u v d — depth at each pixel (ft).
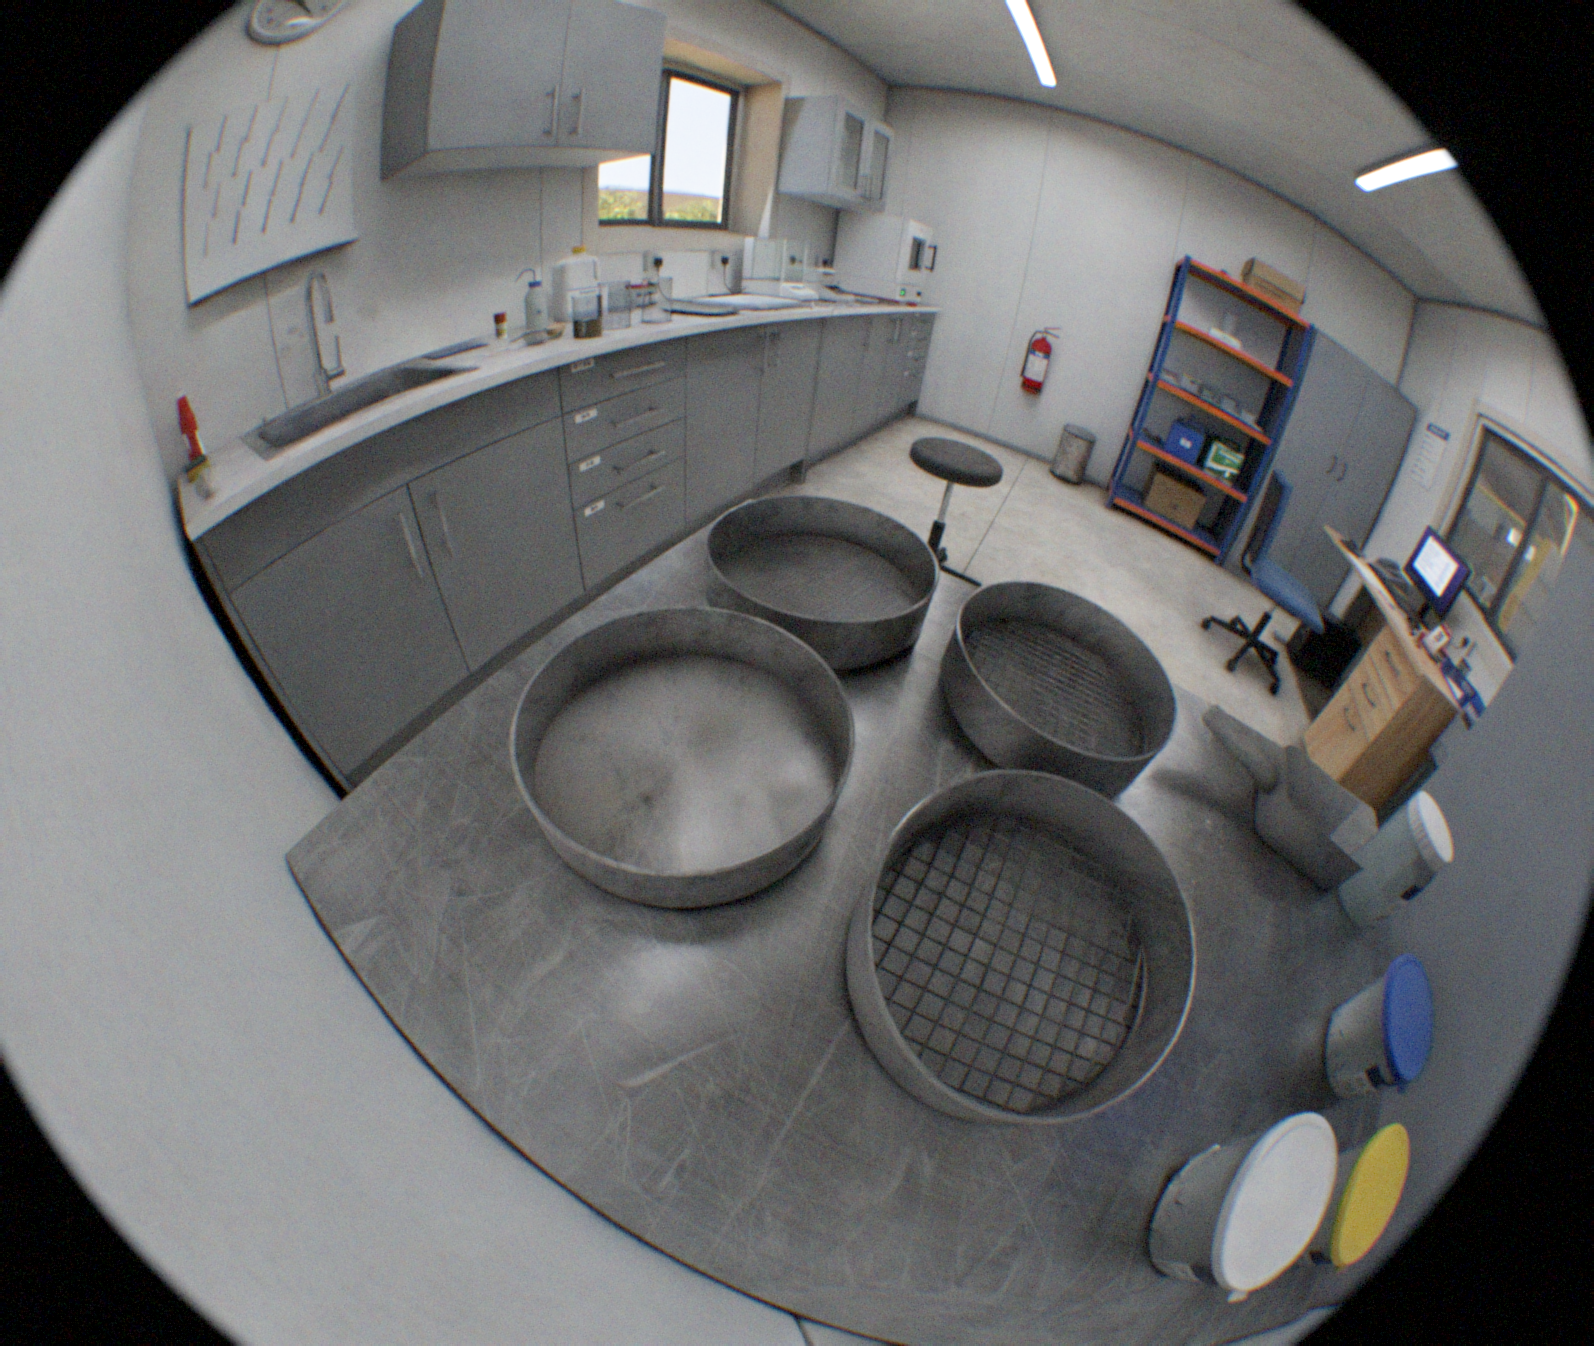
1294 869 0.970
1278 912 0.883
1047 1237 0.456
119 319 0.740
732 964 0.862
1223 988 0.769
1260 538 5.145
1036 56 3.424
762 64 4.451
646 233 5.704
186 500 1.873
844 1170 0.599
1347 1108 0.394
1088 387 9.516
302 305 2.615
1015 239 8.251
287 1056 0.298
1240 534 8.042
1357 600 5.454
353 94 1.439
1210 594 7.743
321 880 0.832
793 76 5.035
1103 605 6.890
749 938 0.900
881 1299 0.406
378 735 3.635
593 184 4.268
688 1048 0.745
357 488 2.702
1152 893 0.857
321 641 2.889
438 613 3.777
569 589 5.058
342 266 2.715
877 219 7.925
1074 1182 0.532
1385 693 3.376
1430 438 3.392
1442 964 0.448
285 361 2.780
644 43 2.507
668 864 0.956
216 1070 0.171
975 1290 0.397
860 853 1.040
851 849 1.046
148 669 0.580
